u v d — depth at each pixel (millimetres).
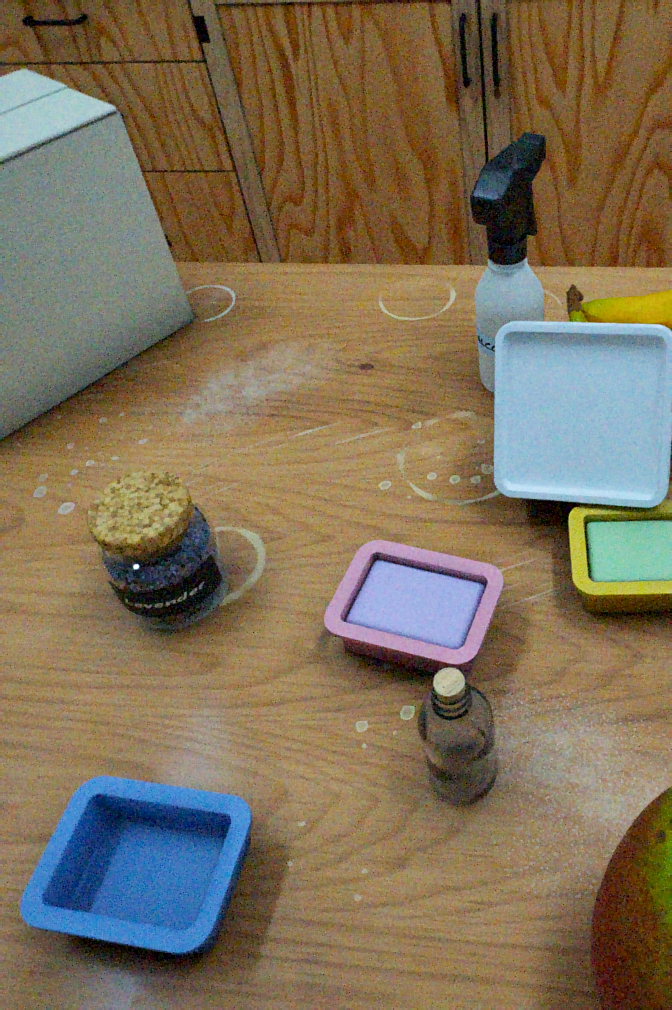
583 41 1675
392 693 521
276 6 1683
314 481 648
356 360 746
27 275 652
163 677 537
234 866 424
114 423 705
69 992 418
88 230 675
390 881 446
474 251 2032
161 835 464
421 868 450
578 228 1968
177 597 537
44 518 635
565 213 1944
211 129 1881
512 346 567
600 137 1809
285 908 439
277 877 450
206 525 560
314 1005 409
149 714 520
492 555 591
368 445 672
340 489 641
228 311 806
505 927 428
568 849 453
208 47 1748
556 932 425
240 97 1823
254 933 432
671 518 572
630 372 550
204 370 747
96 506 523
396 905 438
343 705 517
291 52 1745
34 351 683
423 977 415
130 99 1850
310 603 570
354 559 553
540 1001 405
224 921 437
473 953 421
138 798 450
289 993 413
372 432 682
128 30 1745
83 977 422
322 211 2001
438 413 693
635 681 519
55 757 503
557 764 485
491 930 428
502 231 608
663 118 1768
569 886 440
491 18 1655
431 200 1953
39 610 577
